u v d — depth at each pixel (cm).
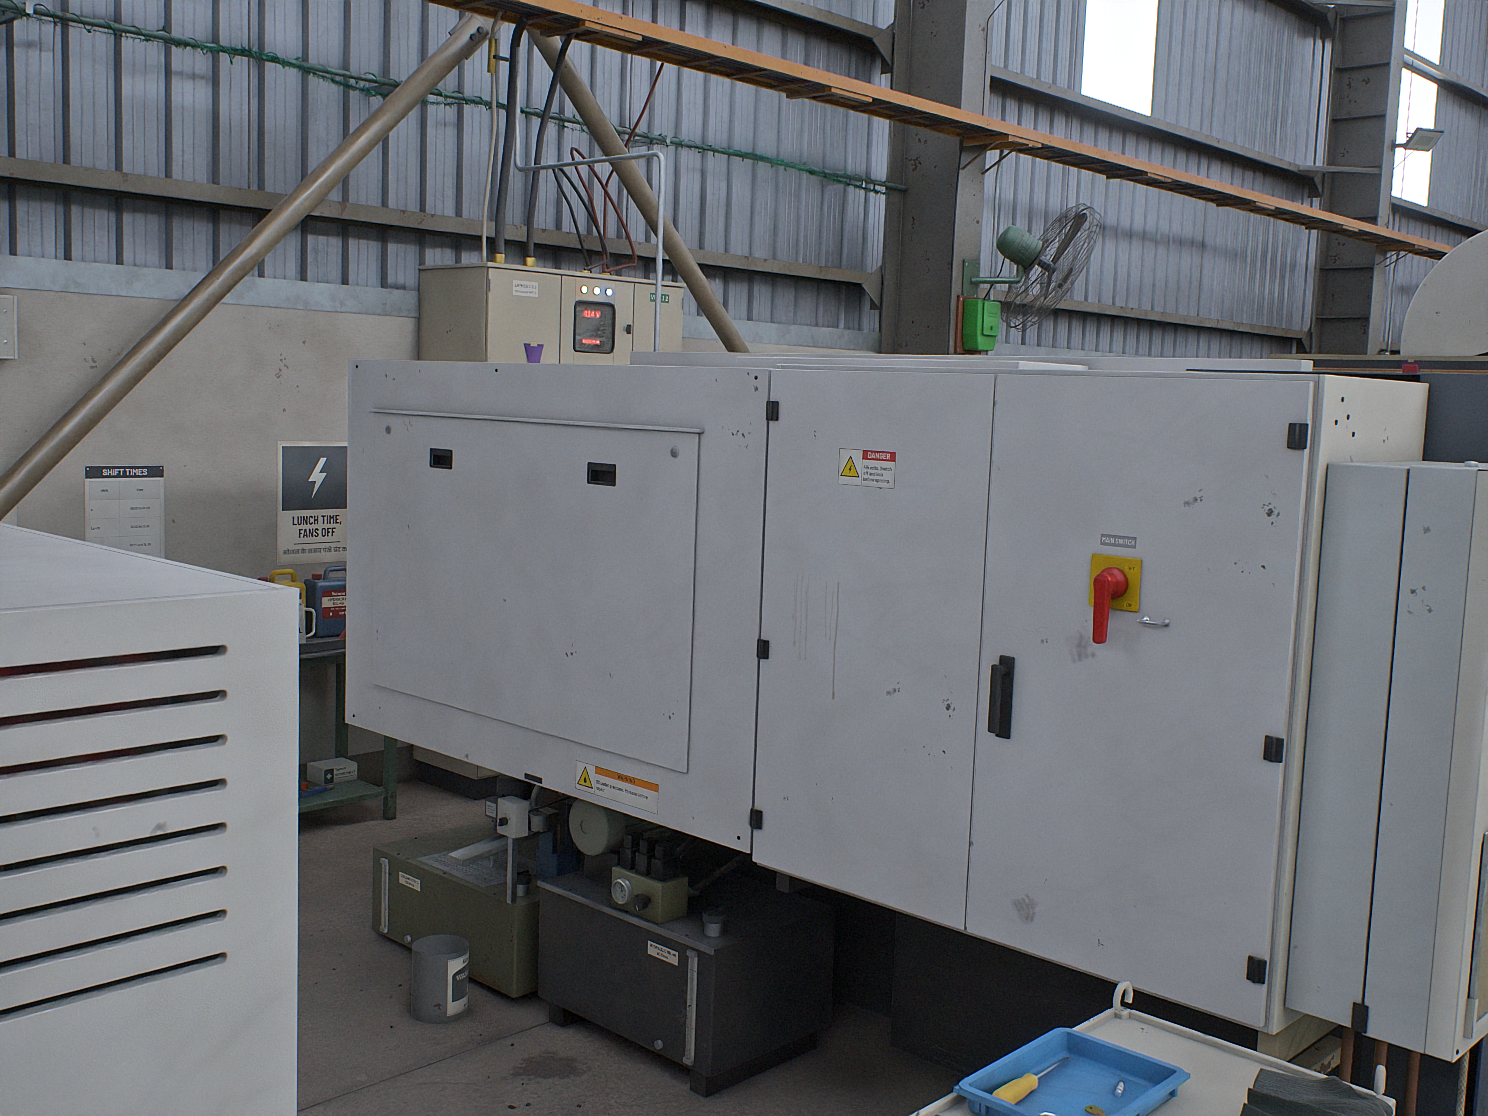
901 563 315.5
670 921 386.4
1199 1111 219.0
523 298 621.1
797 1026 394.8
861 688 324.8
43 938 103.4
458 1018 416.6
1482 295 959.9
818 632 332.4
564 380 387.5
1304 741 263.3
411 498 436.5
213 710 110.9
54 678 102.1
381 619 450.7
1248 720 264.5
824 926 398.8
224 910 113.6
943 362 397.7
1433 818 248.5
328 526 620.5
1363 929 257.9
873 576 320.9
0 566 121.5
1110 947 286.0
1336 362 993.3
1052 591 290.6
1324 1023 285.4
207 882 111.9
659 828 417.0
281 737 115.2
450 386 421.7
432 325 635.3
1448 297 974.2
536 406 395.9
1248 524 262.6
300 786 601.5
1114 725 282.9
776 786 343.7
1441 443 289.2
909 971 389.2
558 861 441.2
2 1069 102.3
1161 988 279.0
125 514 557.9
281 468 602.3
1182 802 274.1
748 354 495.0
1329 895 261.7
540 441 394.5
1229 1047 239.4
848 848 329.8
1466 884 245.4
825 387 327.2
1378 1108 217.1
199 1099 113.3
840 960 423.3
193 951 111.7
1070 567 287.6
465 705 423.7
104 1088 107.7
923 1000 386.6
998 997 370.4
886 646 319.4
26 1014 103.3
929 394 308.2
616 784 381.9
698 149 740.1
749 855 402.3
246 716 112.9
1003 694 298.8
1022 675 296.3
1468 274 965.0
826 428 327.7
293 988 118.2
